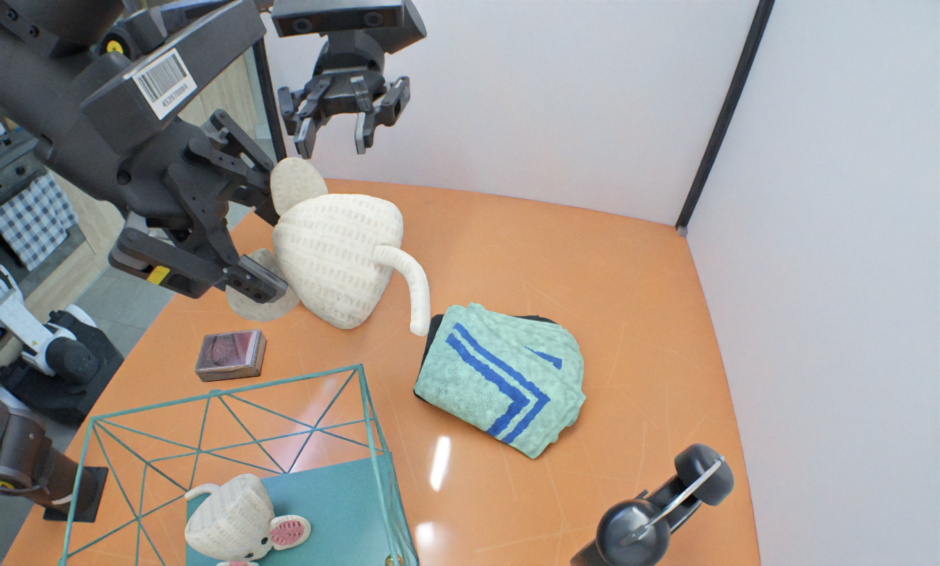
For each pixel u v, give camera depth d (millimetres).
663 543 260
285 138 796
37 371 1180
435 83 693
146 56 112
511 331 536
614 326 645
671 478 324
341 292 245
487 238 763
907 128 267
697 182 763
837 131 370
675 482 316
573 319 646
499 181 846
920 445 239
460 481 458
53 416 1140
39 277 1353
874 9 282
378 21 312
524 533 425
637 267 754
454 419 510
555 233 796
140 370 490
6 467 238
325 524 399
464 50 641
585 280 711
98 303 1676
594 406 544
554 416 483
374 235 249
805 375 410
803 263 437
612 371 586
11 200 1097
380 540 397
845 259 361
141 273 168
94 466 380
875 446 288
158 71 109
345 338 575
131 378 478
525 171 822
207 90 2238
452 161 820
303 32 304
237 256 210
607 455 497
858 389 323
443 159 818
